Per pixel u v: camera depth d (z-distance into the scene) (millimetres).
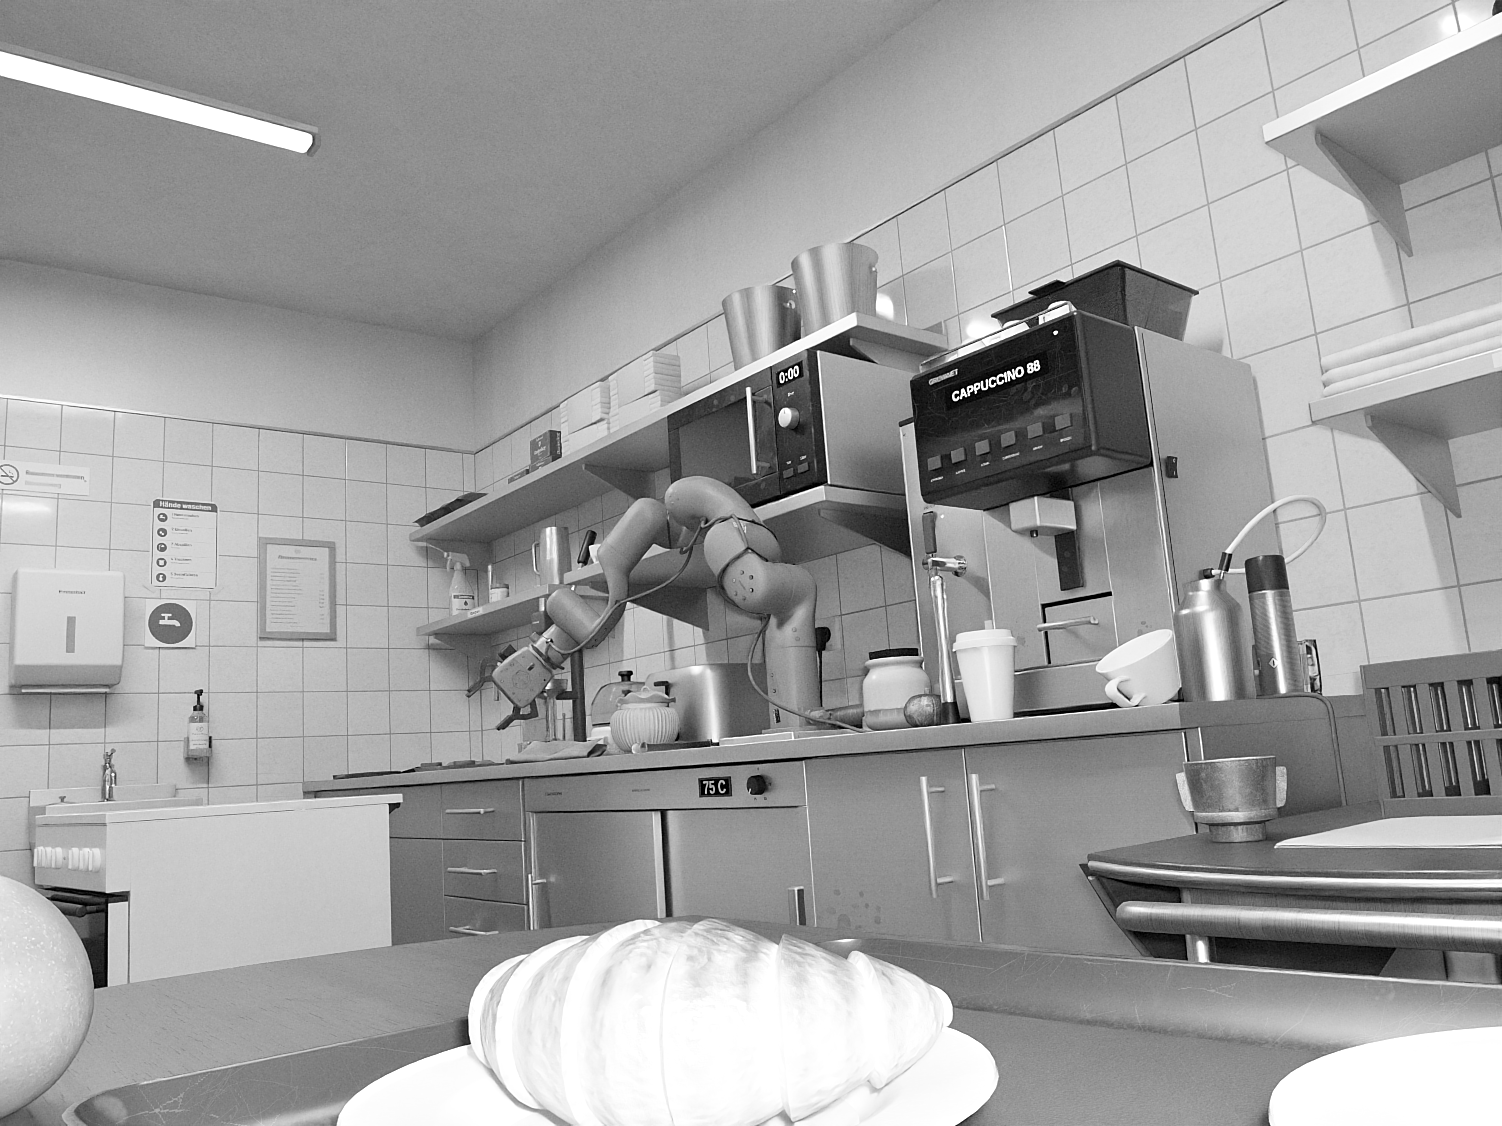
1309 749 1518
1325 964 1297
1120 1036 381
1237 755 1400
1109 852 1058
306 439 3990
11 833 3235
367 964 687
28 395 3464
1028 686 1653
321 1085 350
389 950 741
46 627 3268
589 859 2433
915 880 1694
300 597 3874
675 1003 274
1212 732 1373
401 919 3164
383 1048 369
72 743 3375
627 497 3524
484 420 4345
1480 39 1411
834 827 1835
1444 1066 259
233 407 3852
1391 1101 240
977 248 2480
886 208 2709
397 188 3267
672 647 3290
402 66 2706
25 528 3396
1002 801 1578
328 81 2740
